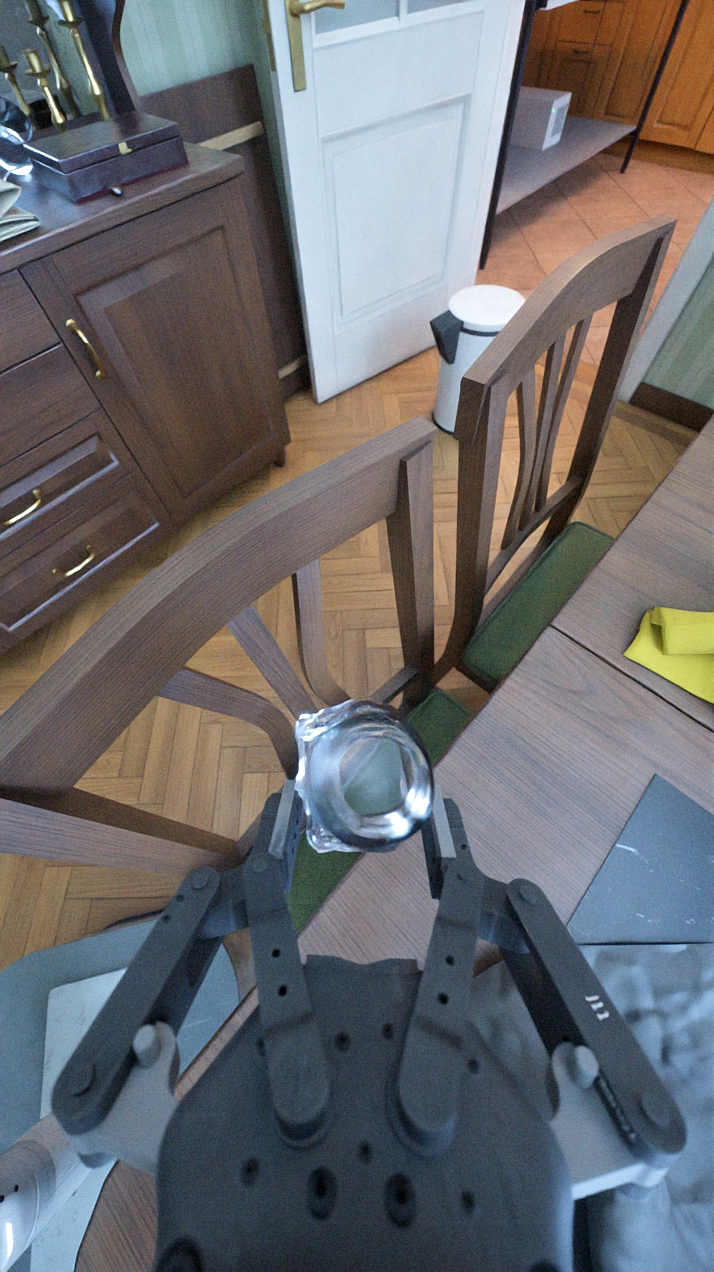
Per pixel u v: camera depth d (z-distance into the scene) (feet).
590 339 6.482
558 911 1.078
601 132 8.977
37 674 4.230
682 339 4.883
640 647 1.395
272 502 0.925
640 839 1.141
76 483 3.564
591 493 4.962
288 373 5.852
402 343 6.185
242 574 0.954
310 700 1.503
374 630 4.251
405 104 4.073
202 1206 0.243
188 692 1.057
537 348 1.410
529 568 2.797
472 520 1.625
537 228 8.478
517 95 5.891
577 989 0.346
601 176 9.650
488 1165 0.259
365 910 1.104
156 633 0.854
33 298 2.644
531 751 1.272
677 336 4.897
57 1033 2.107
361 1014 0.333
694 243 4.261
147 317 3.191
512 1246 0.231
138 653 0.844
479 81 4.314
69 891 3.290
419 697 2.230
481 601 2.120
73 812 0.881
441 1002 0.336
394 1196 0.245
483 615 2.644
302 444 5.673
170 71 3.498
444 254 5.592
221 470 4.640
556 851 1.142
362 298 5.307
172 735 3.849
